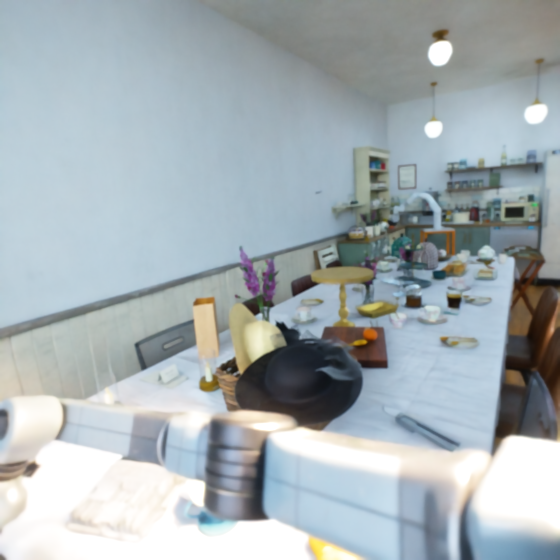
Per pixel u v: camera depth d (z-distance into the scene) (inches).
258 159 135.98
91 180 83.82
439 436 41.72
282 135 148.40
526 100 213.18
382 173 240.08
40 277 75.87
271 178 143.56
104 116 85.53
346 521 11.61
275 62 141.70
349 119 203.04
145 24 93.24
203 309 67.00
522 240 206.46
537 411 57.28
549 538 7.91
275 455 14.18
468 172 236.84
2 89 68.66
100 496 35.02
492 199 232.41
